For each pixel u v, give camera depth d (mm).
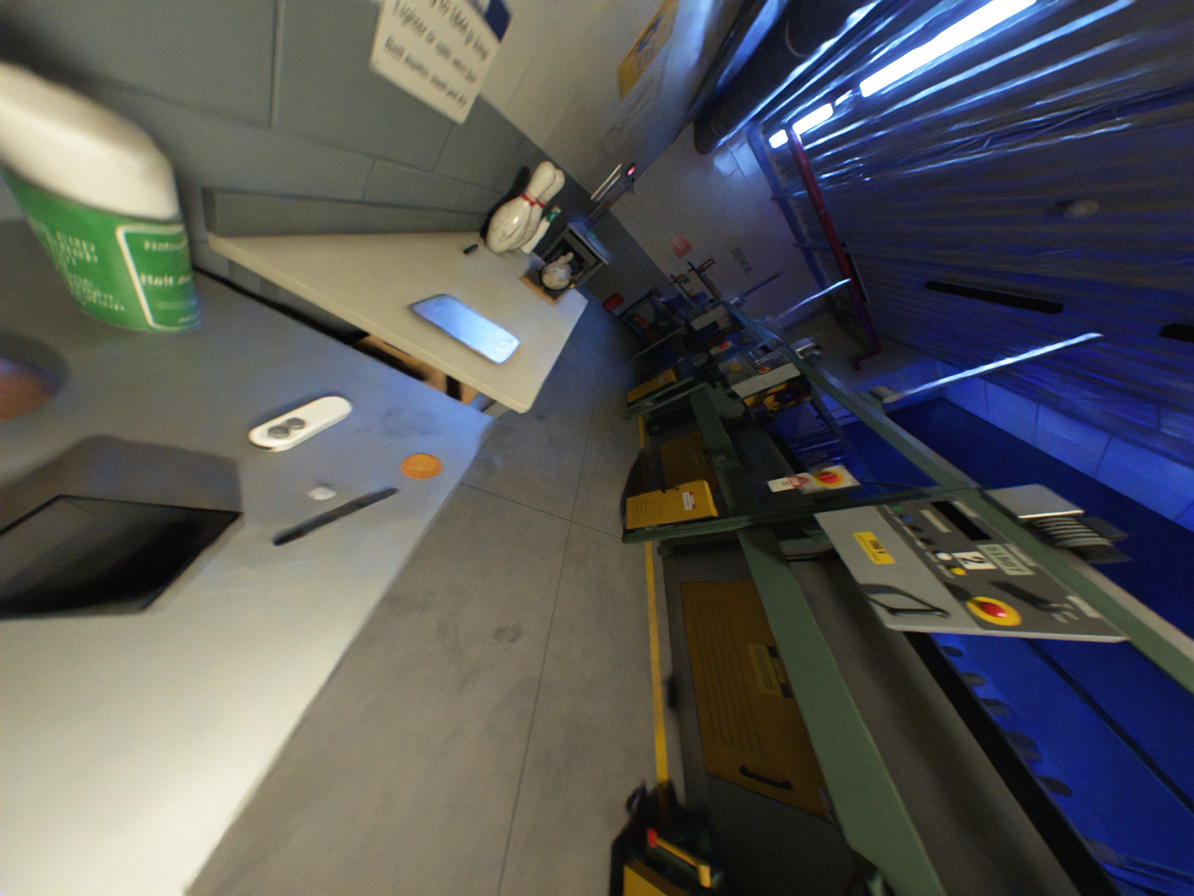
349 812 621
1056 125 1348
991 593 679
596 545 1594
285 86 332
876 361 4315
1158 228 1403
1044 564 733
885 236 2934
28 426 203
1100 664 2287
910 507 881
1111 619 631
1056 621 602
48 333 233
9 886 132
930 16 1523
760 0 1541
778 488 1208
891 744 1131
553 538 1421
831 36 1385
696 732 1242
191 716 183
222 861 510
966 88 1639
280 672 214
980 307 2637
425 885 632
